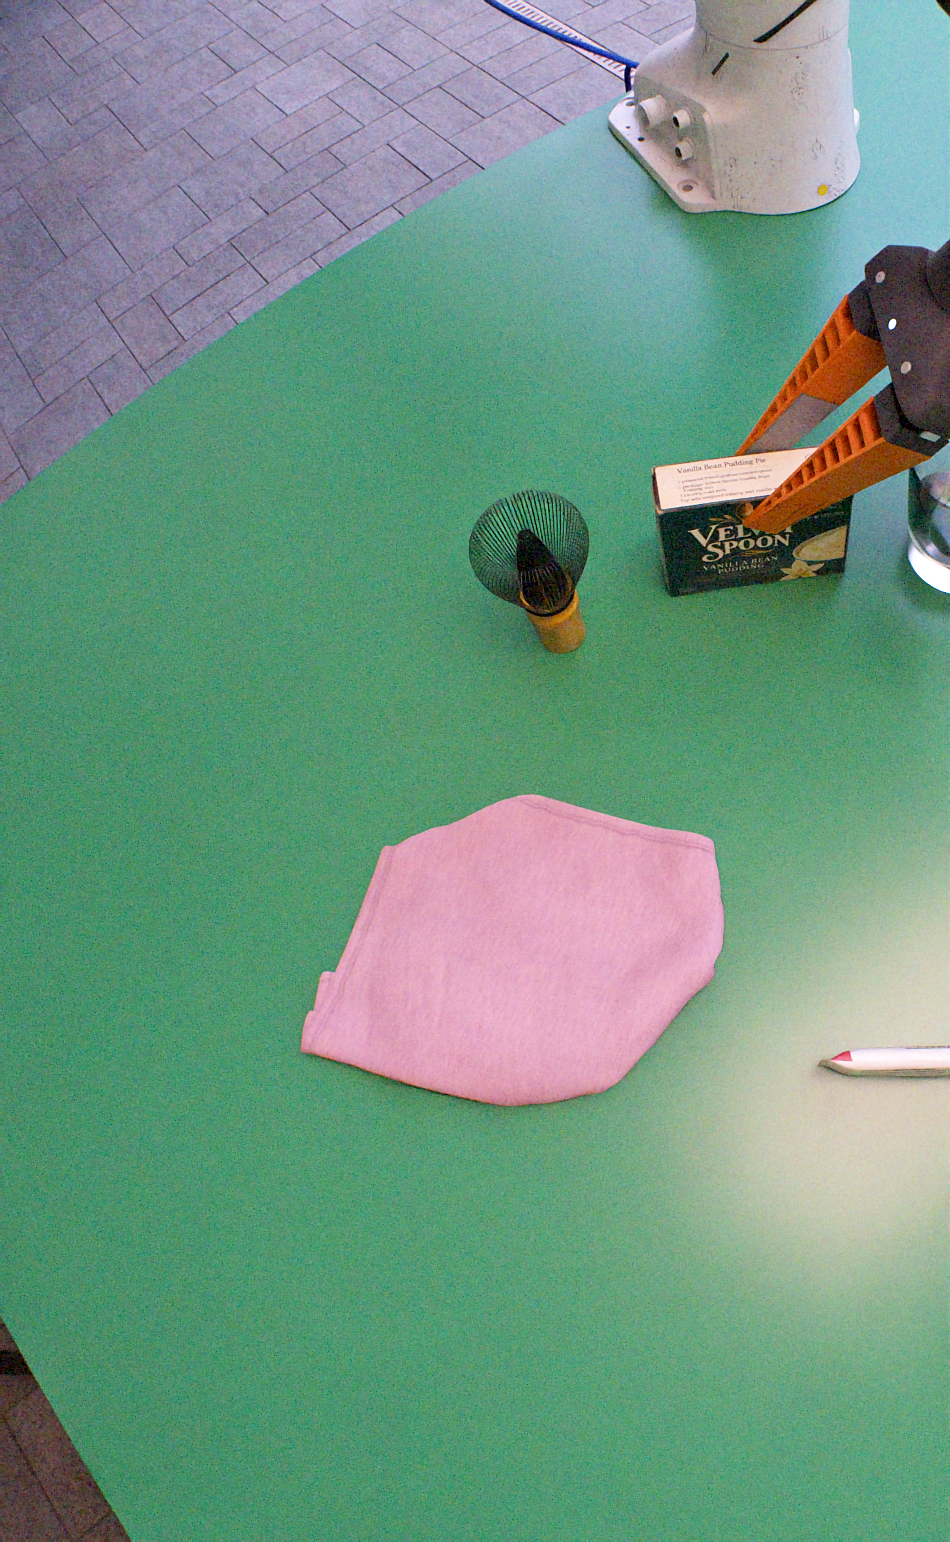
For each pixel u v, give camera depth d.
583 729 0.606
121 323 1.679
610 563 0.643
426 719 0.610
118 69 1.983
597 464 0.669
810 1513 0.462
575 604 0.586
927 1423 0.477
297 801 0.594
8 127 1.931
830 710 0.607
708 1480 0.469
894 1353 0.490
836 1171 0.522
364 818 0.590
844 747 0.600
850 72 0.706
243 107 1.893
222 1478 0.465
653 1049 0.545
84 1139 0.527
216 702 0.617
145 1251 0.506
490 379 0.697
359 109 1.863
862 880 0.573
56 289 1.726
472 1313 0.499
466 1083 0.525
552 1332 0.496
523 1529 0.460
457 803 0.592
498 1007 0.537
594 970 0.545
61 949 0.565
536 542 0.526
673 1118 0.532
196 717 0.614
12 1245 0.505
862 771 0.595
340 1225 0.514
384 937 0.564
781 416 0.539
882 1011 0.549
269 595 0.642
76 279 1.732
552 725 0.607
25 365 1.659
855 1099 0.534
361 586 0.642
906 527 0.648
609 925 0.564
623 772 0.597
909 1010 0.549
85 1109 0.533
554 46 1.913
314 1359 0.489
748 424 0.678
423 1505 0.464
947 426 0.451
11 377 1.651
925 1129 0.528
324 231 1.731
